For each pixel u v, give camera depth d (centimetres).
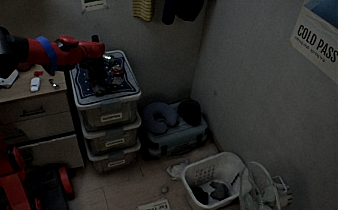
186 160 212.0
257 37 149.3
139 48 196.5
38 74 146.4
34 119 147.1
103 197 184.0
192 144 214.5
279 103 143.8
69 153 172.4
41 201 159.5
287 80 134.6
